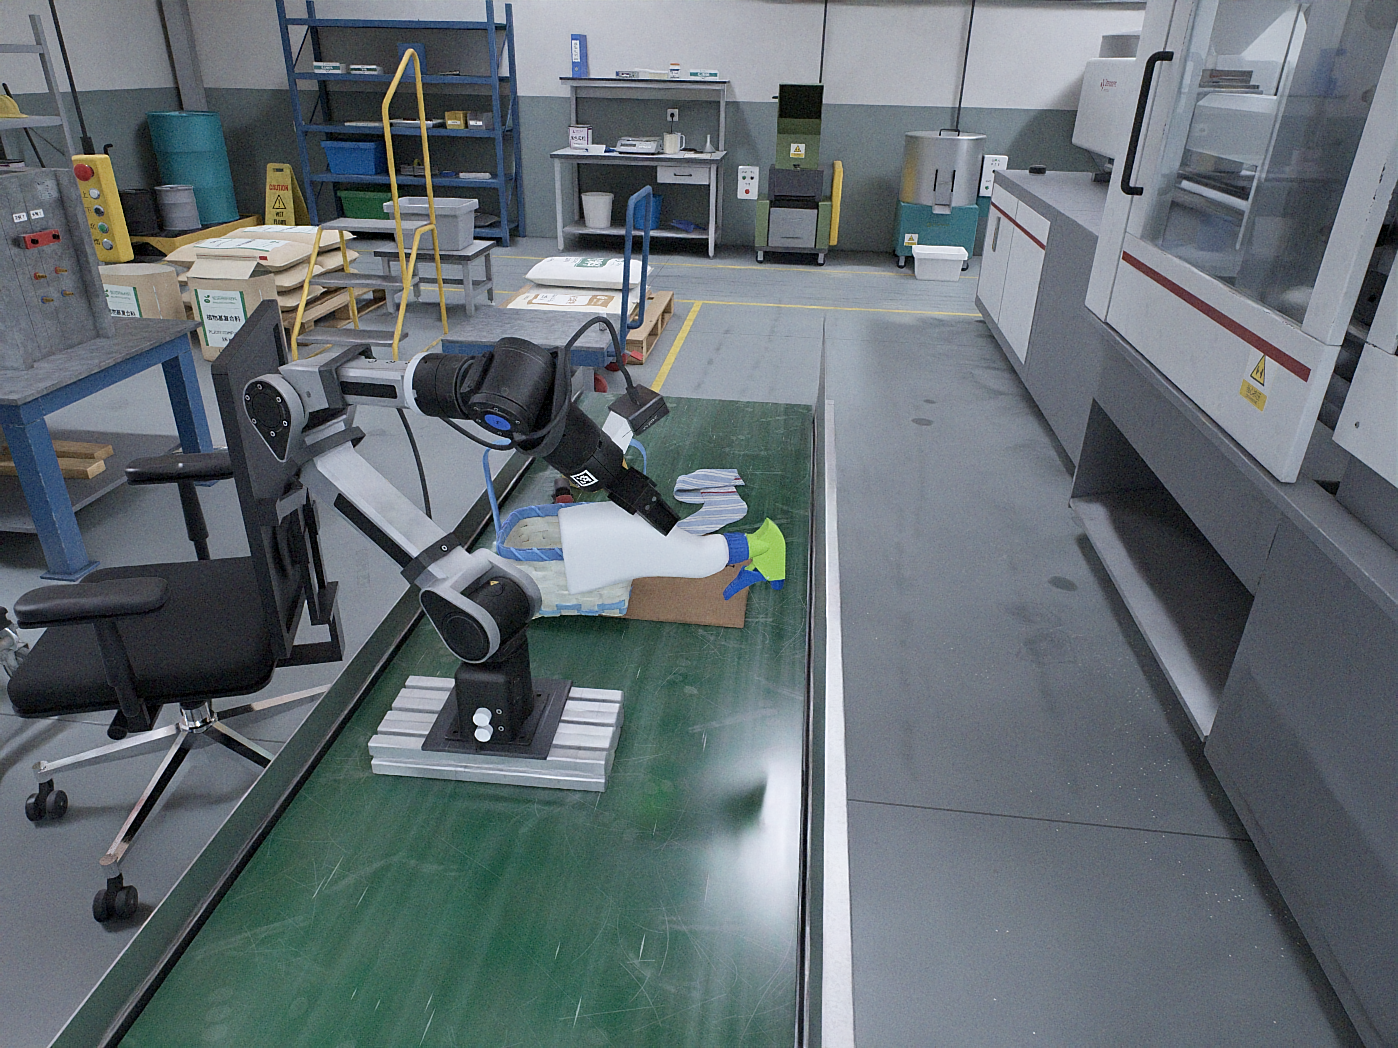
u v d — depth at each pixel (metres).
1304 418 1.708
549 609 1.212
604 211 8.007
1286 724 1.820
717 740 1.030
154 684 1.758
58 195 3.028
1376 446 1.547
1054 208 4.322
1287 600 1.849
